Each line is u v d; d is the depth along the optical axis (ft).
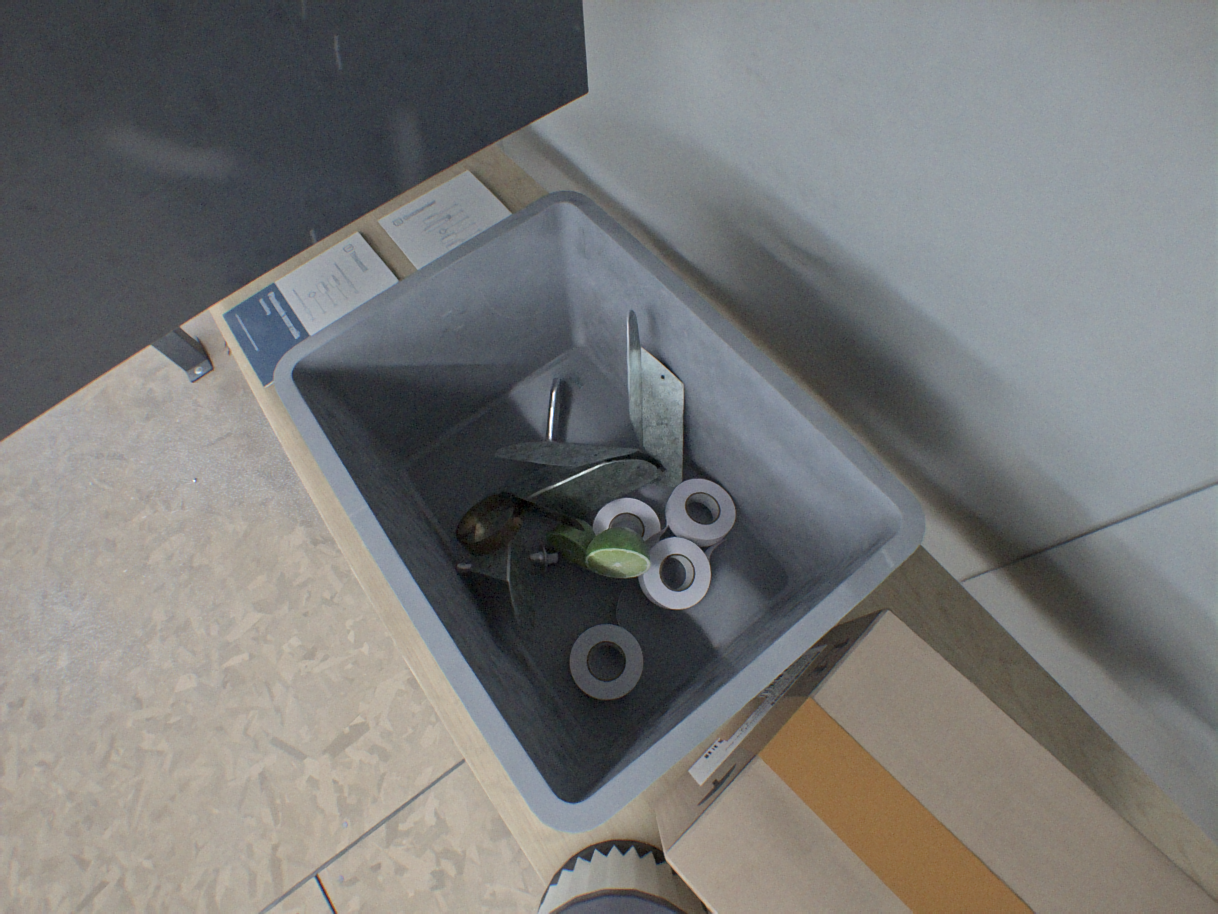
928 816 0.989
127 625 2.555
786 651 1.023
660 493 1.838
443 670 1.049
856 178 1.430
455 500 1.874
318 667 2.430
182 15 0.849
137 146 0.945
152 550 2.700
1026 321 1.275
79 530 2.771
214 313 2.299
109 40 0.814
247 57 0.952
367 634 2.475
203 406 3.018
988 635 1.611
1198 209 0.880
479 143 1.395
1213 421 1.050
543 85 1.378
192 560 2.665
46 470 2.931
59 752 2.340
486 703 1.022
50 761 2.327
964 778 1.009
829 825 0.996
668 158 2.026
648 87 1.869
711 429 1.621
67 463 2.938
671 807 1.287
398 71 1.138
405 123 1.236
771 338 2.194
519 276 1.629
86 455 2.949
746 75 1.509
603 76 2.029
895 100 1.214
